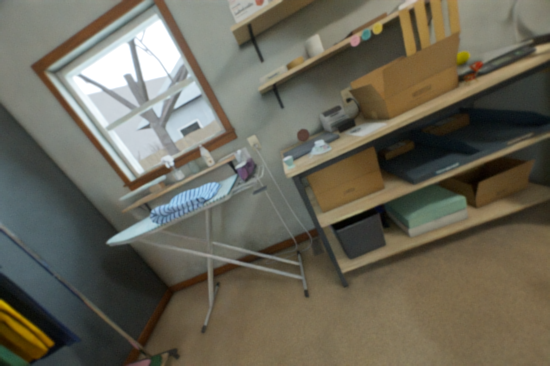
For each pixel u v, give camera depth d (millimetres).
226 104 1375
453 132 1268
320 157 912
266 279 1582
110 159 1499
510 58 851
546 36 1030
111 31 1261
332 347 975
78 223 1493
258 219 1709
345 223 1406
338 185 1078
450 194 1127
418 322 909
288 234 1766
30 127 1428
